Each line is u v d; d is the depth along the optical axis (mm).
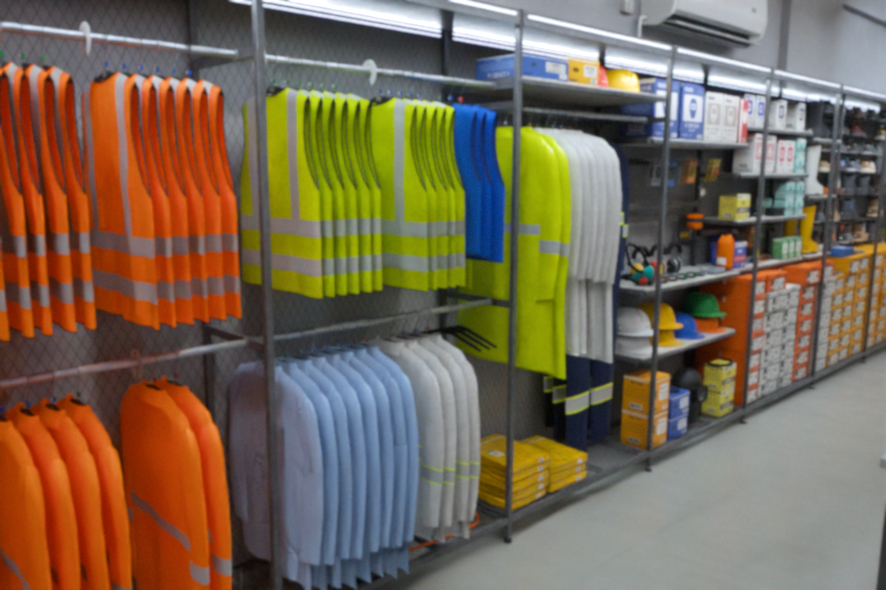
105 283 2157
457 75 3359
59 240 1786
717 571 3057
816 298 5575
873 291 6465
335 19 2837
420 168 2560
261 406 2519
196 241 2033
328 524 2410
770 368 5123
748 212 4888
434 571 3044
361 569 2620
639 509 3614
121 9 2338
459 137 2784
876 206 6980
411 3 2710
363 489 2453
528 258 3099
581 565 3097
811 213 5600
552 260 3018
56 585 1930
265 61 2290
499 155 3138
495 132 2832
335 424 2401
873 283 6317
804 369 5583
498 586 2937
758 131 4920
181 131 2008
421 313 2913
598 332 3366
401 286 2669
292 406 2375
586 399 3915
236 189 2683
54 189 1774
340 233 2332
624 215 3960
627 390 4151
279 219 2404
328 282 2325
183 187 1970
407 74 2718
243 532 2882
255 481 2602
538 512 3576
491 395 3795
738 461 4222
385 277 2732
